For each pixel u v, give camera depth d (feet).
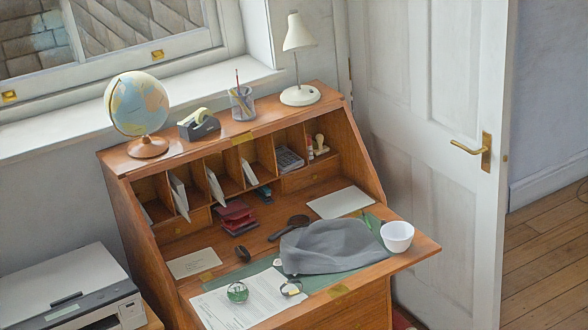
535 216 13.957
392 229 9.352
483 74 8.751
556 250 13.167
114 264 9.144
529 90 13.048
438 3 8.922
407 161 10.599
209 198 9.691
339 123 10.224
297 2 9.915
